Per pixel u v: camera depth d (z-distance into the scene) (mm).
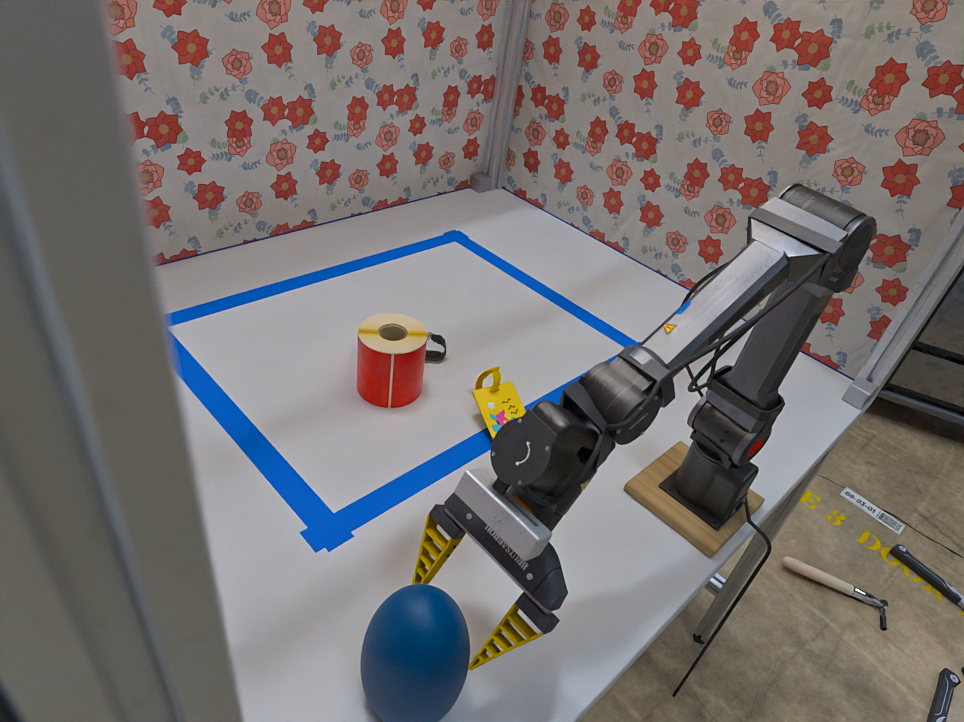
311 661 657
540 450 530
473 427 959
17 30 68
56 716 126
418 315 1169
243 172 1200
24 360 95
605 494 890
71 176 78
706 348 560
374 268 1276
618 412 557
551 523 591
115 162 81
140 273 91
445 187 1589
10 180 75
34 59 70
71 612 115
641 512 874
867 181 1068
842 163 1085
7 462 93
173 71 1027
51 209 79
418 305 1194
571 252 1445
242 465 843
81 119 76
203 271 1185
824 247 580
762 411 756
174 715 160
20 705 118
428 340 1113
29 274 83
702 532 840
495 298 1250
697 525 849
